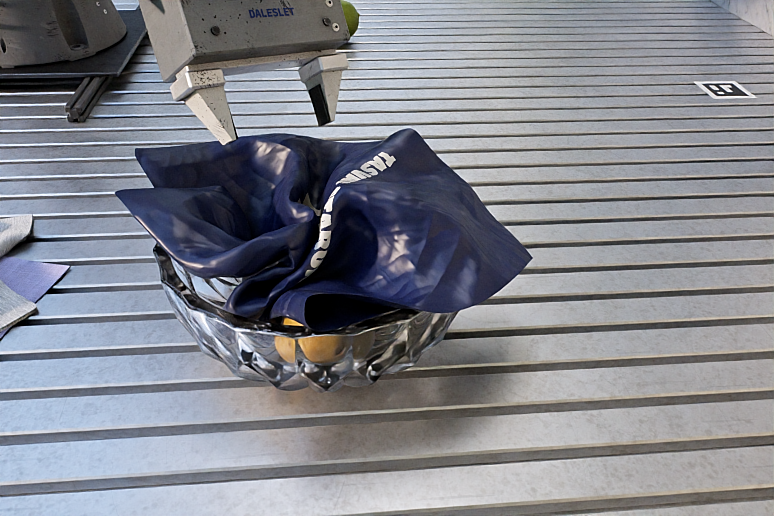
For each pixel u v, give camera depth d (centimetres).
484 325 51.9
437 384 46.7
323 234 43.5
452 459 42.2
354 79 93.8
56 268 56.3
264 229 52.5
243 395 45.5
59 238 60.7
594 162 74.6
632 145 78.2
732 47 108.4
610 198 68.4
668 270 58.2
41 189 67.1
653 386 47.0
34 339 49.5
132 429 43.4
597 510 40.3
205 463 41.0
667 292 56.2
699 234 62.9
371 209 44.3
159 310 52.5
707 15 122.4
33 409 44.2
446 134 79.4
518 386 46.7
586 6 125.5
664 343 50.6
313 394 45.7
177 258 42.8
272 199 53.2
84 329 50.5
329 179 50.7
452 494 39.6
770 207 67.2
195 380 46.7
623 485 40.3
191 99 45.7
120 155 73.4
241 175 54.0
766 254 60.5
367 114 83.6
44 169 70.5
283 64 49.7
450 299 41.6
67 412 44.0
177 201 46.1
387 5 123.3
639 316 53.1
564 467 41.3
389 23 114.4
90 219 62.9
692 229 63.6
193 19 42.8
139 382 46.3
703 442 43.7
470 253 43.9
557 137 79.3
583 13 122.1
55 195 66.5
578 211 65.8
